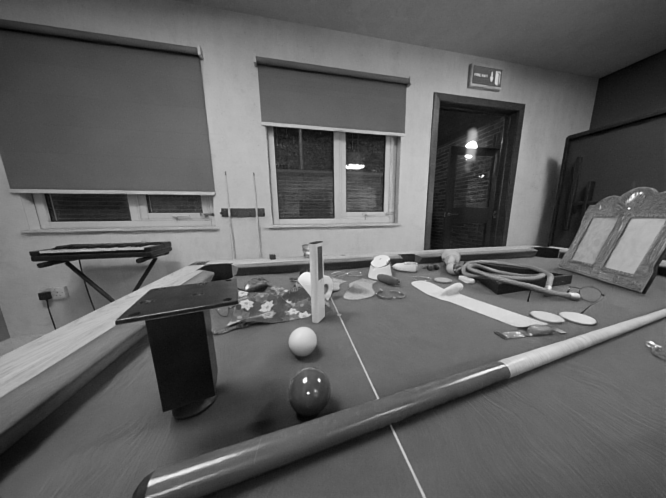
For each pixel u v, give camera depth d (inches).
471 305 21.99
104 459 8.39
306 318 19.67
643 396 11.09
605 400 10.87
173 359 9.28
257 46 65.19
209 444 8.92
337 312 20.83
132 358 14.33
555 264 39.58
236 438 9.15
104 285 67.57
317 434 8.34
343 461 8.27
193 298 8.94
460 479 7.68
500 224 98.96
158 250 57.93
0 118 55.36
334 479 7.71
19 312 64.00
